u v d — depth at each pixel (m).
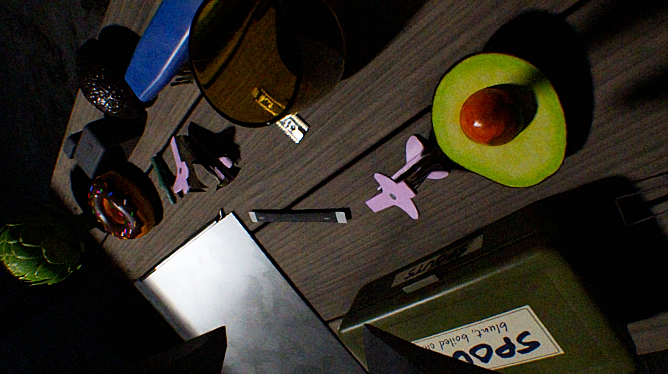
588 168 0.214
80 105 0.406
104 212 0.437
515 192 0.242
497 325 0.230
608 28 0.177
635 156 0.199
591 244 0.235
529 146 0.199
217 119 0.324
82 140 0.348
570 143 0.212
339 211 0.316
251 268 0.391
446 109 0.195
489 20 0.200
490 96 0.180
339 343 0.404
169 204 0.420
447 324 0.249
